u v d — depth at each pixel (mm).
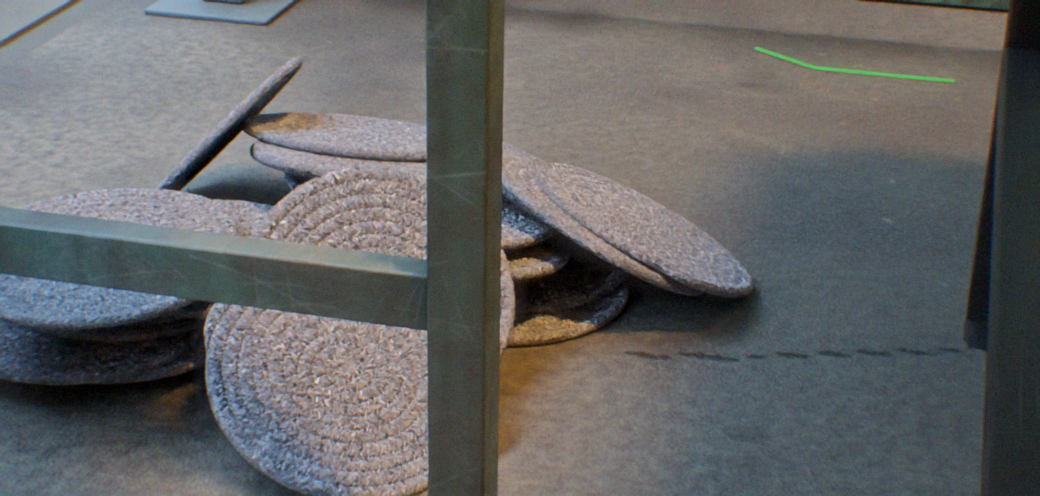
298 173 1199
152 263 847
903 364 1135
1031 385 674
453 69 760
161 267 847
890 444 1042
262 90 1234
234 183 1397
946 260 1286
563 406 1077
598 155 1468
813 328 1180
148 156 1447
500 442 1036
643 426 1056
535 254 1168
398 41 1745
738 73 1673
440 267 802
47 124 1512
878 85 1648
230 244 841
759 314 1198
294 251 835
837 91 1630
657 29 1798
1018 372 683
